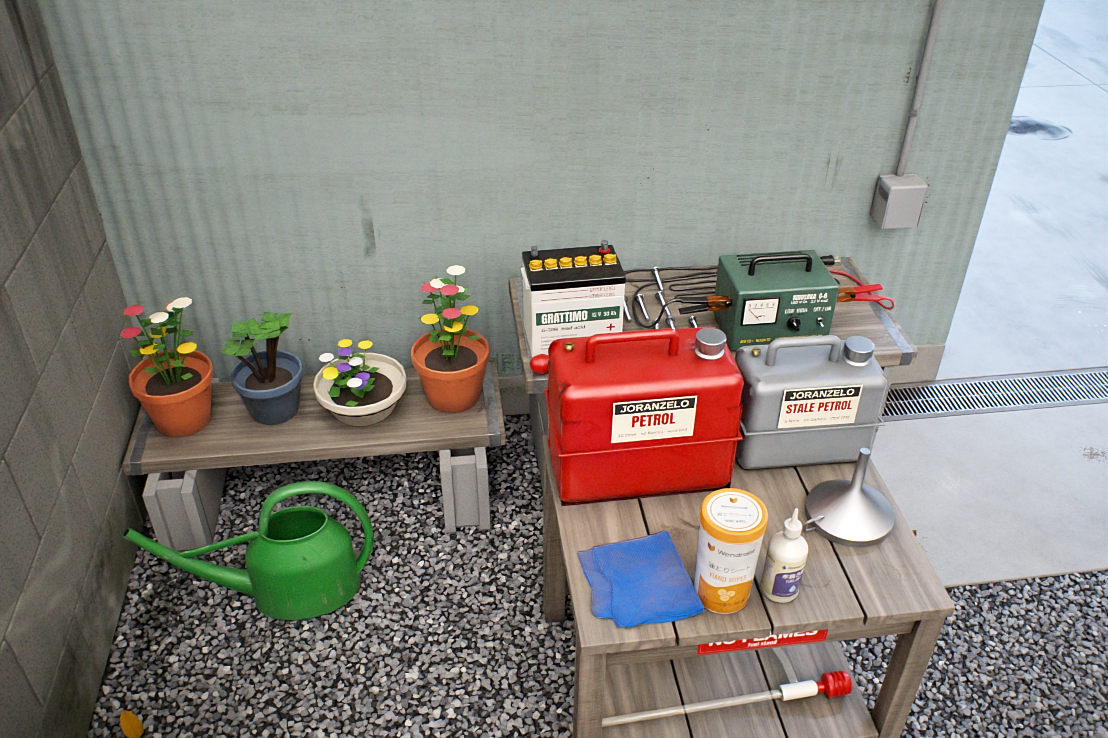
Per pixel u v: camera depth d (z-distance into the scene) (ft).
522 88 6.617
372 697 6.087
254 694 6.097
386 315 7.543
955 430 8.114
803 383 5.176
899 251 7.805
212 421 7.031
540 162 6.959
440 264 7.351
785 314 6.507
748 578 4.585
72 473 5.912
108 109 6.330
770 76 6.798
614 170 7.057
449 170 6.915
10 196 5.315
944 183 7.488
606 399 4.876
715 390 4.944
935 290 8.074
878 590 4.822
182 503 6.741
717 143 7.034
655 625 4.651
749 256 6.726
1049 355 8.965
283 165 6.733
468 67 6.478
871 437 5.444
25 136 5.567
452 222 7.161
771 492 5.373
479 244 7.274
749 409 5.256
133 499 7.037
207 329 7.424
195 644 6.383
